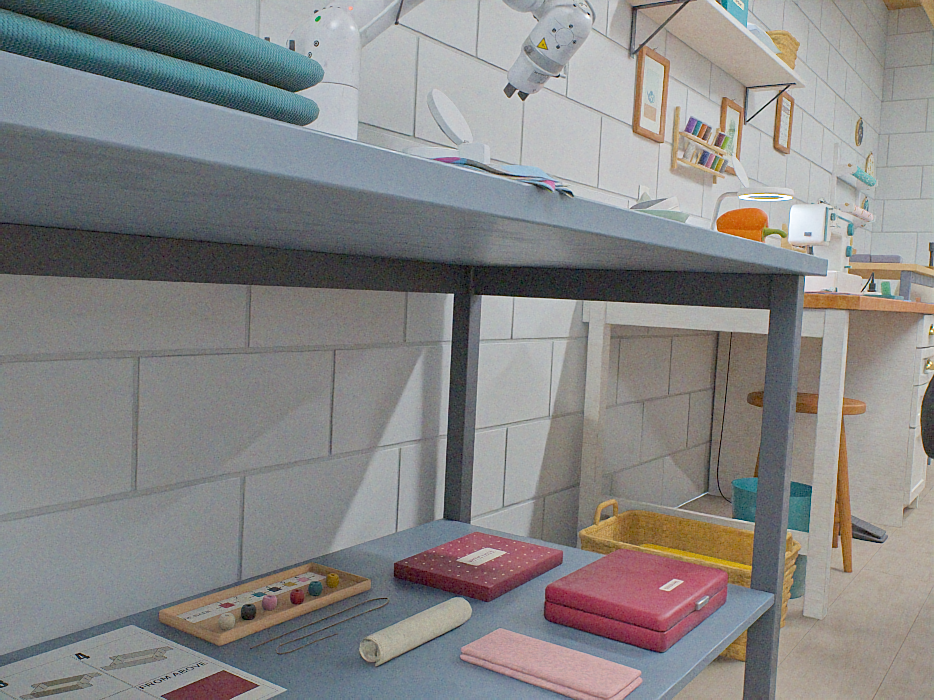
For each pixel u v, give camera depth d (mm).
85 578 1217
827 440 2015
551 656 1123
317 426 1572
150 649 1126
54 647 1119
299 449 1540
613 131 2455
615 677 1071
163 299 1287
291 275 1406
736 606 1394
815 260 1401
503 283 1771
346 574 1417
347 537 1661
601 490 2566
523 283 1744
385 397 1723
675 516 2146
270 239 1121
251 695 1014
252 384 1440
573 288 1682
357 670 1095
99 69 386
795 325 1440
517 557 1516
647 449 2827
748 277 1493
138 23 393
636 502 2298
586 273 1665
